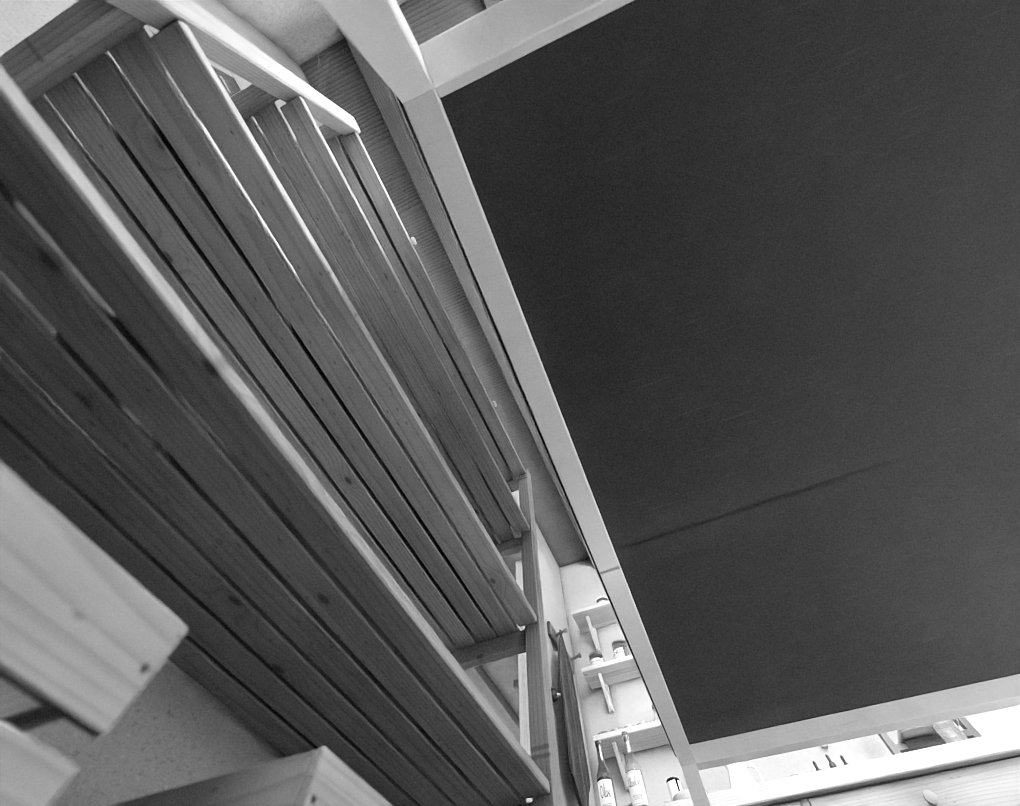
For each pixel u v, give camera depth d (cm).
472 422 103.4
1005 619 97.9
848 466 79.1
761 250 62.3
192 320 32.9
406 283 117.9
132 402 34.8
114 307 31.4
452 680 51.2
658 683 100.1
